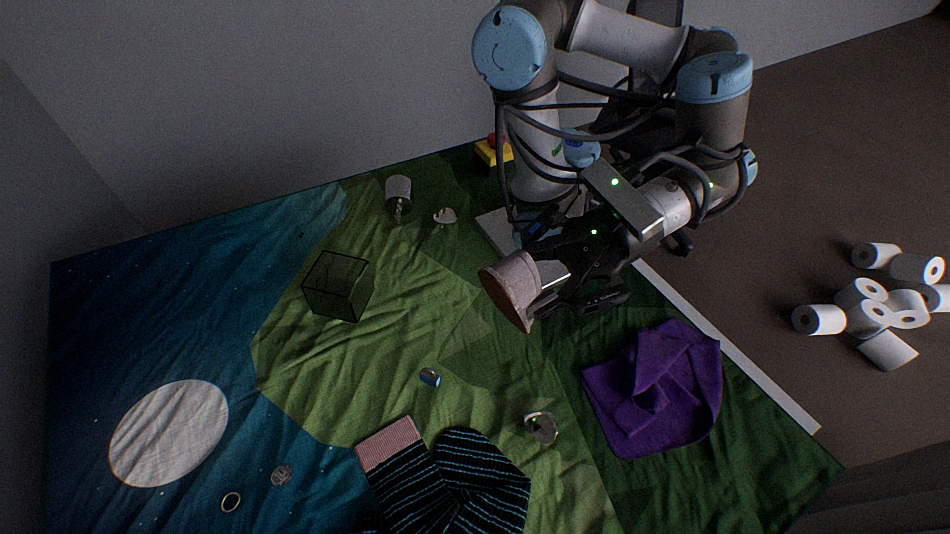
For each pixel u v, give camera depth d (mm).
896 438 1351
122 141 1259
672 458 549
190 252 715
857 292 1609
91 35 1059
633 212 361
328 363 602
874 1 3410
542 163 492
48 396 545
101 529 458
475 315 673
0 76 954
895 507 767
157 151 1330
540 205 523
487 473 517
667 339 656
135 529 460
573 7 446
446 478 510
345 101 1553
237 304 655
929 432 1372
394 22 1444
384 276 711
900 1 3700
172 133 1317
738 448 564
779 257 1853
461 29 1600
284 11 1247
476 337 647
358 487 502
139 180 1362
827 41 3469
